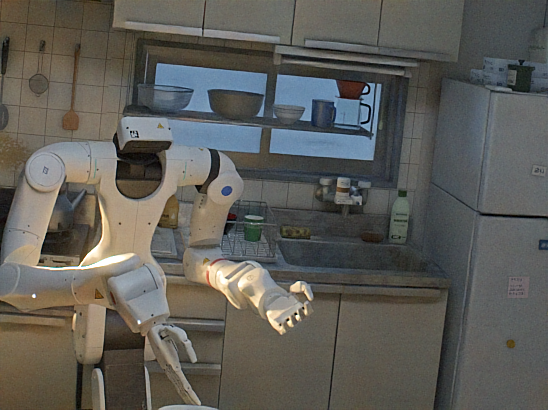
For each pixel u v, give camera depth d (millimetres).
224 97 3156
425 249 3537
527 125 3008
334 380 3013
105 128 3317
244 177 3429
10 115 3239
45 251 2815
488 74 3200
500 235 3011
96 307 2149
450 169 3344
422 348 3074
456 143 3308
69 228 2974
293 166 3583
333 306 2997
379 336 3038
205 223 2342
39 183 2003
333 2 3120
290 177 3467
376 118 3654
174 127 3446
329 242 3405
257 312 2080
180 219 3376
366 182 3459
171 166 2190
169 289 2877
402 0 3172
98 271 1801
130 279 1743
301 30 3102
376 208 3558
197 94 3458
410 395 3075
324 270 3001
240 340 2936
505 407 3055
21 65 3238
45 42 3252
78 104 3291
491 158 2987
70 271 1856
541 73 3195
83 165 2083
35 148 3265
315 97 3596
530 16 3650
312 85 3590
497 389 3044
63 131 3284
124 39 3314
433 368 3087
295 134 3587
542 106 3015
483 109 3072
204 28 3031
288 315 1945
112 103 3317
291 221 3467
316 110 3250
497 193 2999
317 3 3108
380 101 3642
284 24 3088
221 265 2241
